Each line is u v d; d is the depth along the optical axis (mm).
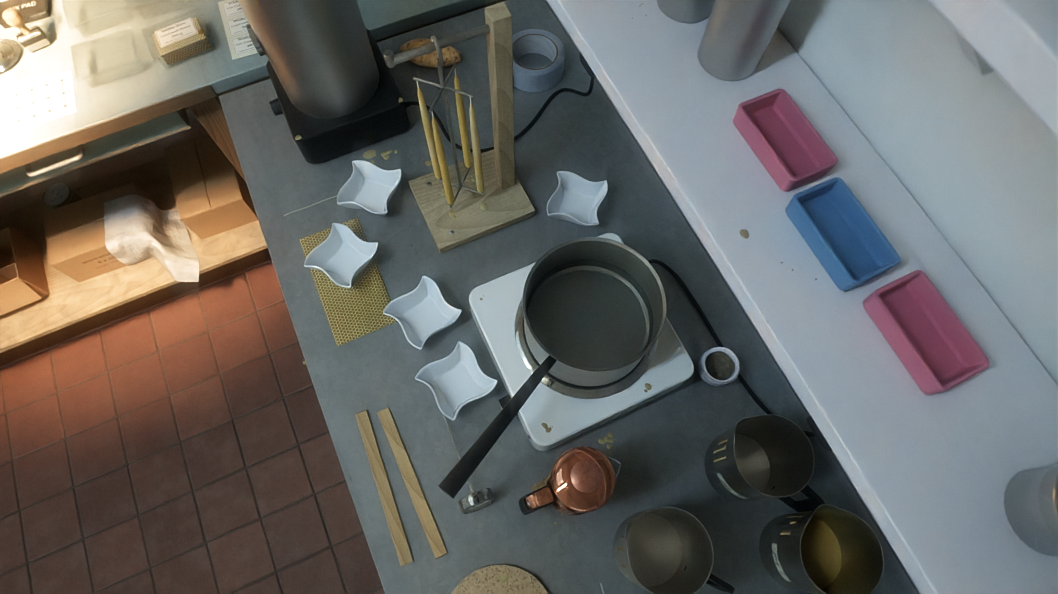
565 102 1074
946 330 487
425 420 856
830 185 527
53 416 1725
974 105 459
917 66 491
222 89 1098
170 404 1748
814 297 506
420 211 984
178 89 1069
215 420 1733
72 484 1656
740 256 519
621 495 823
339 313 912
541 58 1111
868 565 698
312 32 800
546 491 700
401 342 899
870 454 457
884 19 502
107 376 1774
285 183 998
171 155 1694
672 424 861
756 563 794
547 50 1097
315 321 908
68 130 1031
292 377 1786
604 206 995
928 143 511
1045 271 458
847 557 746
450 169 994
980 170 476
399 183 1003
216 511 1639
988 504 444
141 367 1787
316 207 982
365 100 965
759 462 841
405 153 1026
